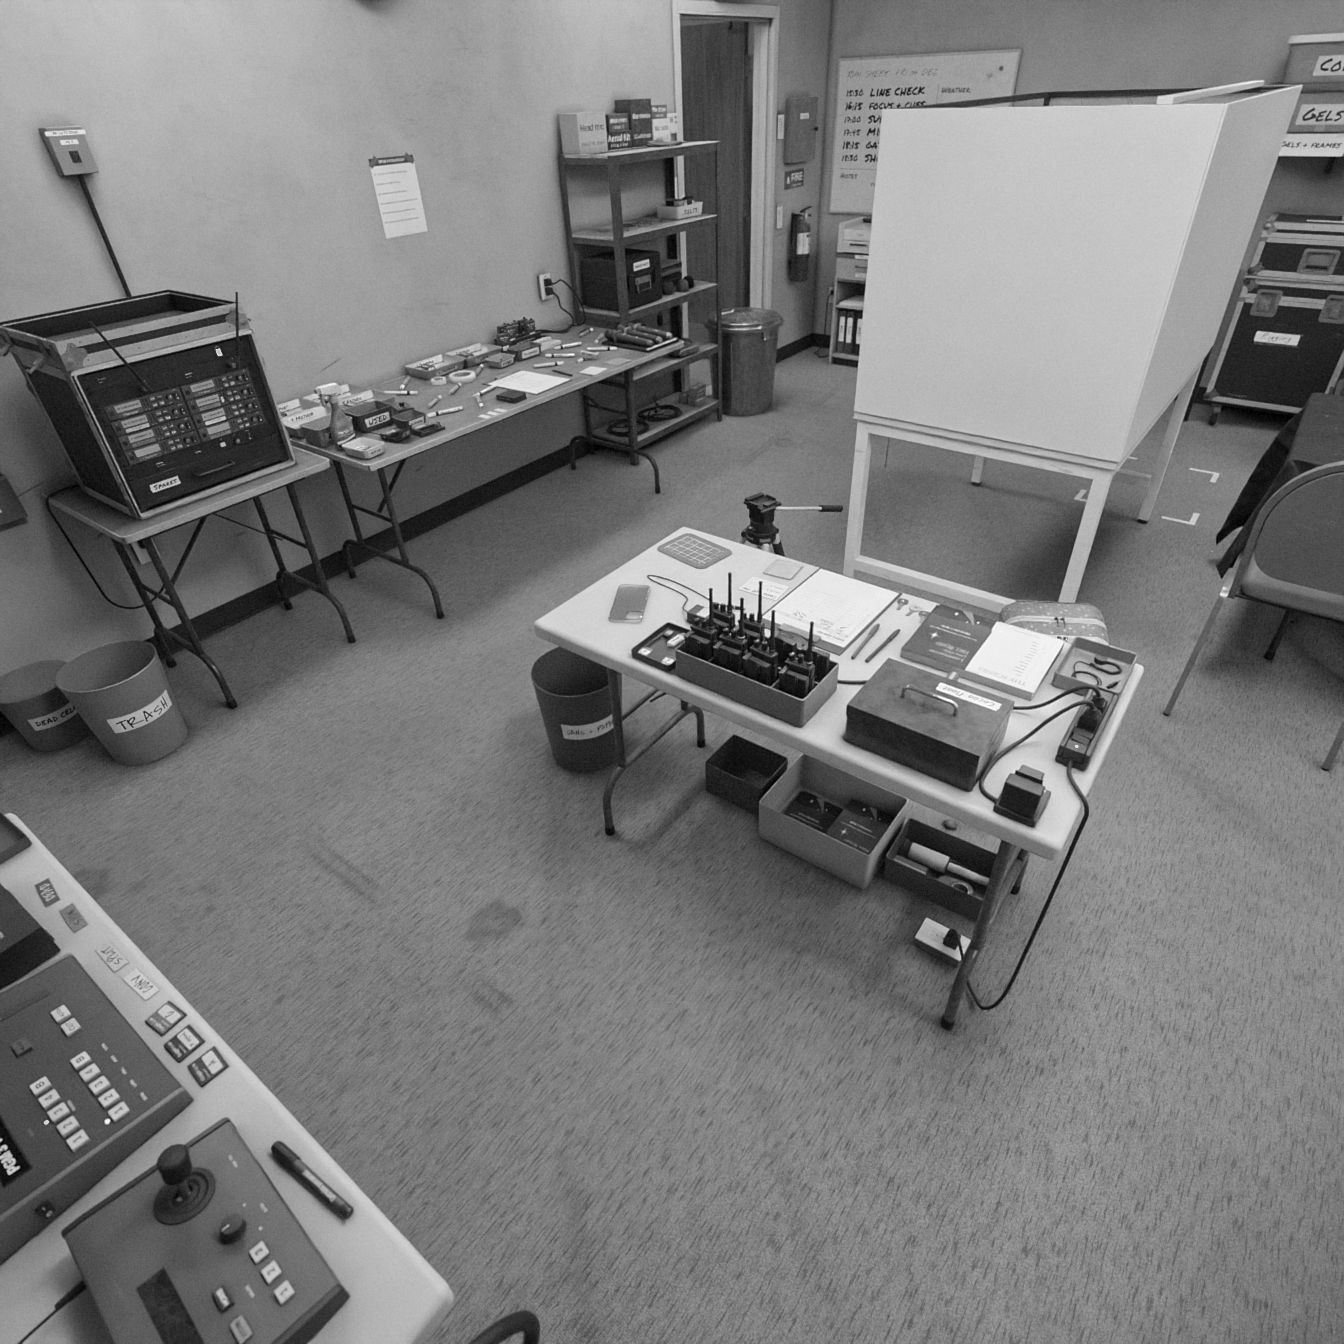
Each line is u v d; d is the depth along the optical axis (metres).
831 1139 1.646
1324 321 4.217
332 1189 0.924
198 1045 1.077
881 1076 1.746
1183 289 2.252
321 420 2.956
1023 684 1.614
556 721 2.420
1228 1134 1.628
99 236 2.558
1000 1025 1.830
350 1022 1.890
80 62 2.386
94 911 1.266
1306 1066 1.733
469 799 2.470
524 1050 1.821
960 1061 1.767
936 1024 1.837
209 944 2.078
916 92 5.155
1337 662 2.876
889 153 2.354
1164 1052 1.767
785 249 5.705
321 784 2.546
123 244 2.615
